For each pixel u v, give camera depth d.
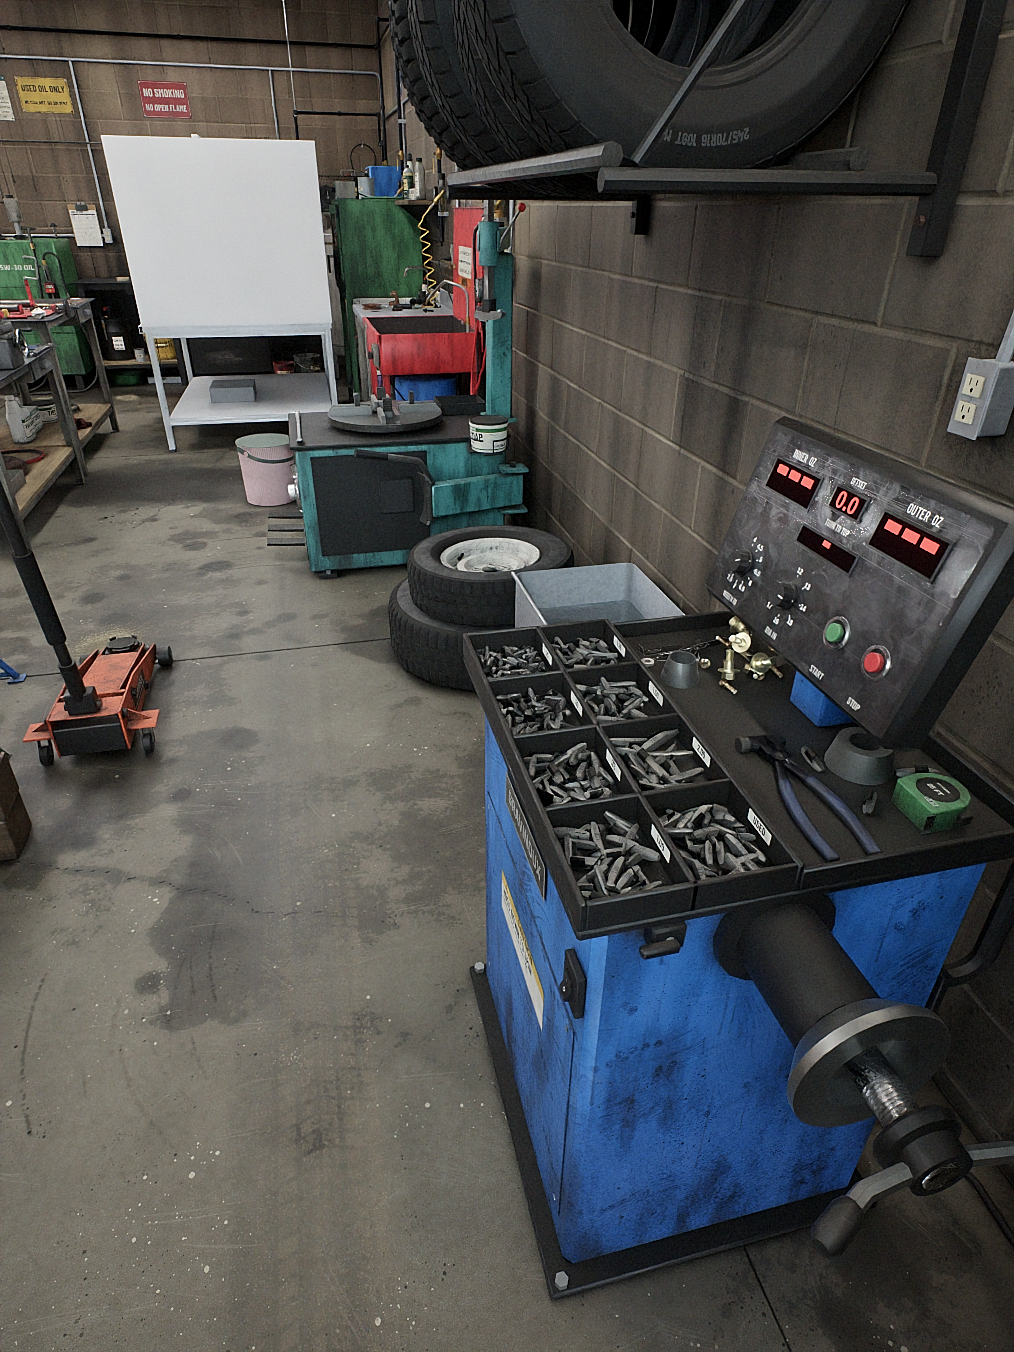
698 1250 1.283
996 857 0.934
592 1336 1.197
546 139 1.324
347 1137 1.449
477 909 1.921
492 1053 1.578
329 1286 1.250
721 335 1.990
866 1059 0.767
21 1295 1.239
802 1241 1.309
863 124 1.433
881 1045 0.808
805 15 1.245
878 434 1.486
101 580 3.593
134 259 4.850
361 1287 1.249
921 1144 0.690
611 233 2.581
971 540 0.841
